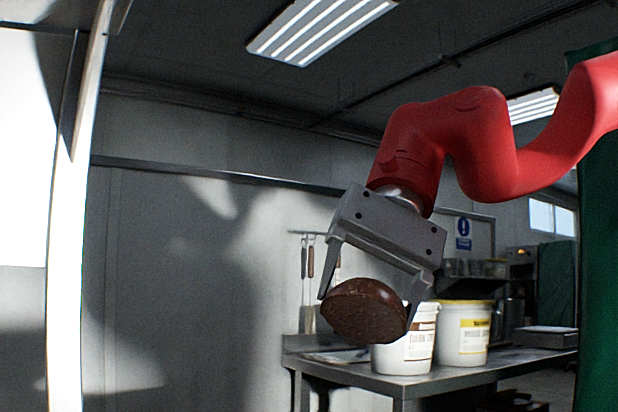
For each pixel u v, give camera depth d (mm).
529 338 1697
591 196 1084
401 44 3376
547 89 3757
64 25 272
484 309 1304
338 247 424
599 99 400
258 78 4107
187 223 1423
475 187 494
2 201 264
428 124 465
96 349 1263
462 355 1301
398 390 1075
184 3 2844
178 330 1395
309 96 4512
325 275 409
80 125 260
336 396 1689
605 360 1029
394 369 1187
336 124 5168
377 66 3790
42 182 279
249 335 1518
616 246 1024
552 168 479
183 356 1399
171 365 1378
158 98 4052
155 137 4097
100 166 1286
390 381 1107
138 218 1344
